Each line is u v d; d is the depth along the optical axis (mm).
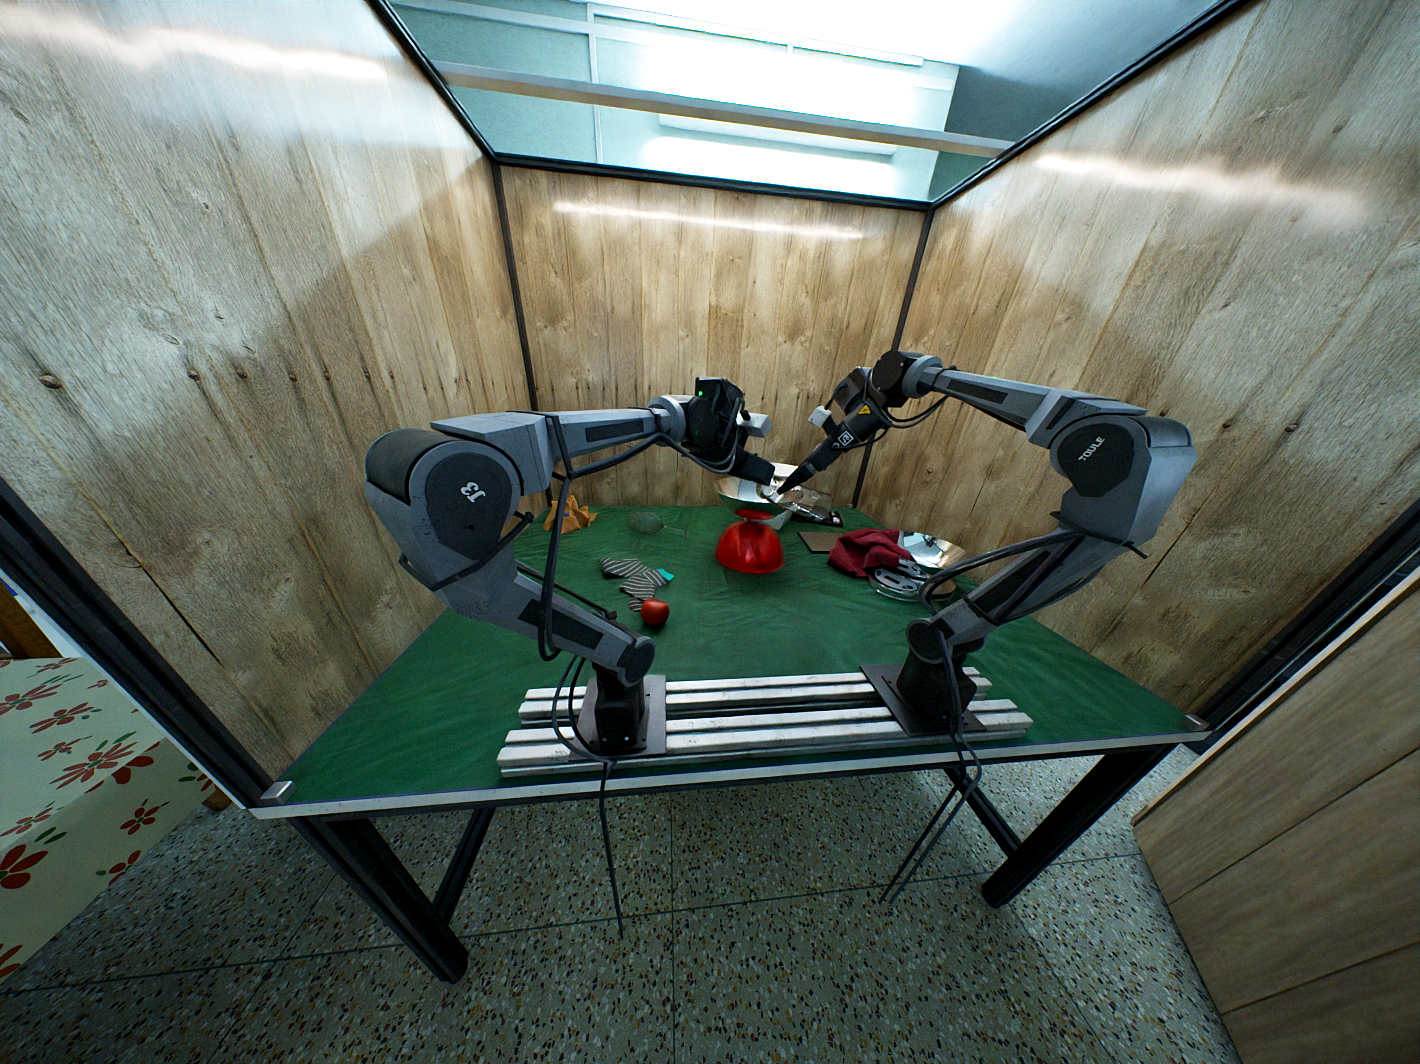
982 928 816
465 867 725
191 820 948
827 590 866
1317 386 444
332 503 483
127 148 300
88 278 279
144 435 309
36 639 683
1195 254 546
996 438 874
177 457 330
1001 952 781
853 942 786
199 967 715
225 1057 623
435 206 703
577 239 1029
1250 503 495
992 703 513
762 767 450
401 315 611
